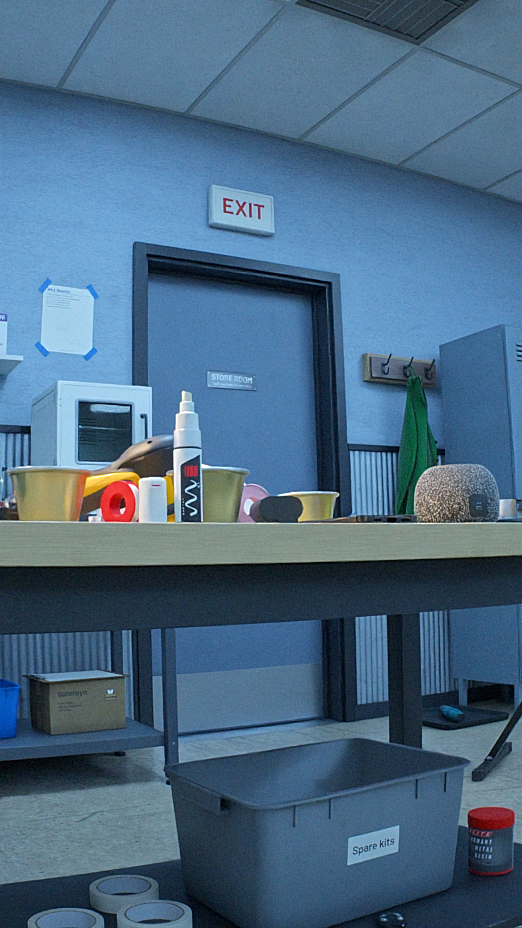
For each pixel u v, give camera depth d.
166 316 3.800
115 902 1.147
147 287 3.639
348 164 4.259
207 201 3.841
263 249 3.954
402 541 0.895
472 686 4.232
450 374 4.219
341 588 0.913
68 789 2.692
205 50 3.302
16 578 0.752
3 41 3.138
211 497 0.873
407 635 1.713
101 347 3.524
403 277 4.338
